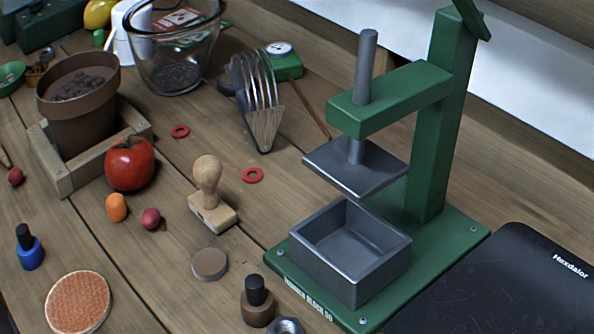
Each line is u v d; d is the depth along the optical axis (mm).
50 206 528
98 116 561
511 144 772
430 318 554
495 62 669
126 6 709
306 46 887
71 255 496
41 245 489
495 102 696
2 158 529
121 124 633
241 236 585
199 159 542
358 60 437
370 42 427
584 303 615
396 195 670
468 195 719
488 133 783
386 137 761
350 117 451
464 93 572
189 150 655
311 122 748
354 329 531
